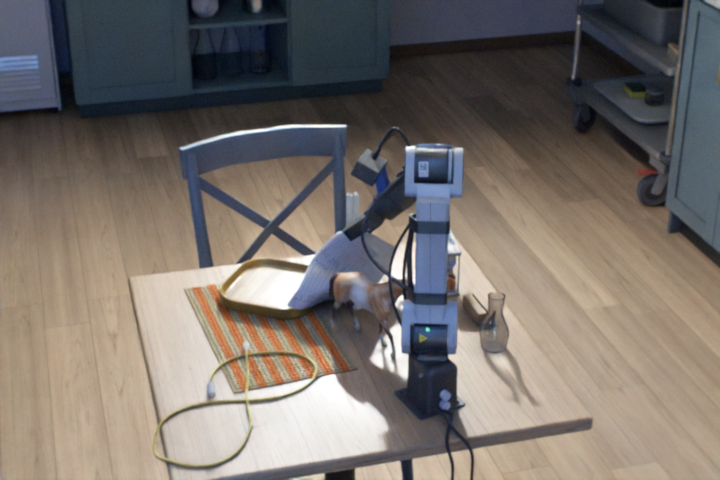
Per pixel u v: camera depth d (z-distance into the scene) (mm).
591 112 5187
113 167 4861
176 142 5095
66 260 4159
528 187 4706
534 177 4790
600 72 5898
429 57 6090
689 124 4105
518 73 5881
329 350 2249
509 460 3182
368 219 2234
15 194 4631
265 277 2471
